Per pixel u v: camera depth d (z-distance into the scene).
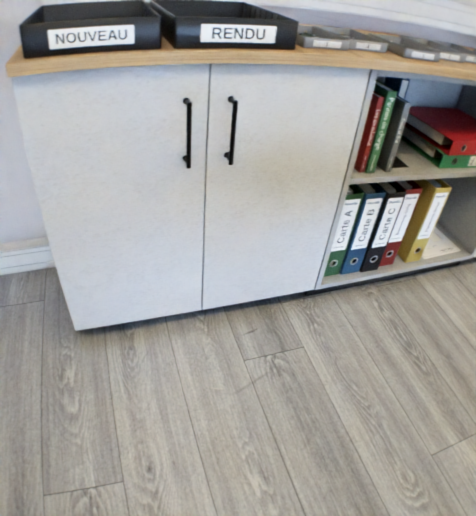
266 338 1.205
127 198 0.861
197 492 0.839
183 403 1.015
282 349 1.177
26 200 1.209
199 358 1.129
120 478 0.844
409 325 1.285
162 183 0.865
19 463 0.834
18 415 0.928
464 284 1.469
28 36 0.585
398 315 1.317
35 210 1.243
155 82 0.716
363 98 0.873
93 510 0.779
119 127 0.751
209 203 0.939
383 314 1.316
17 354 1.070
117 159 0.794
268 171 0.931
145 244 0.958
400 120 0.992
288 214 1.038
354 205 1.136
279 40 0.730
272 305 1.312
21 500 0.769
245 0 0.979
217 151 0.855
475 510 0.816
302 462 0.913
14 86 0.632
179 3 0.903
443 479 0.881
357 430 0.986
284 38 0.730
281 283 1.210
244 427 0.976
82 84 0.673
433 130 1.176
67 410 0.960
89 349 1.115
